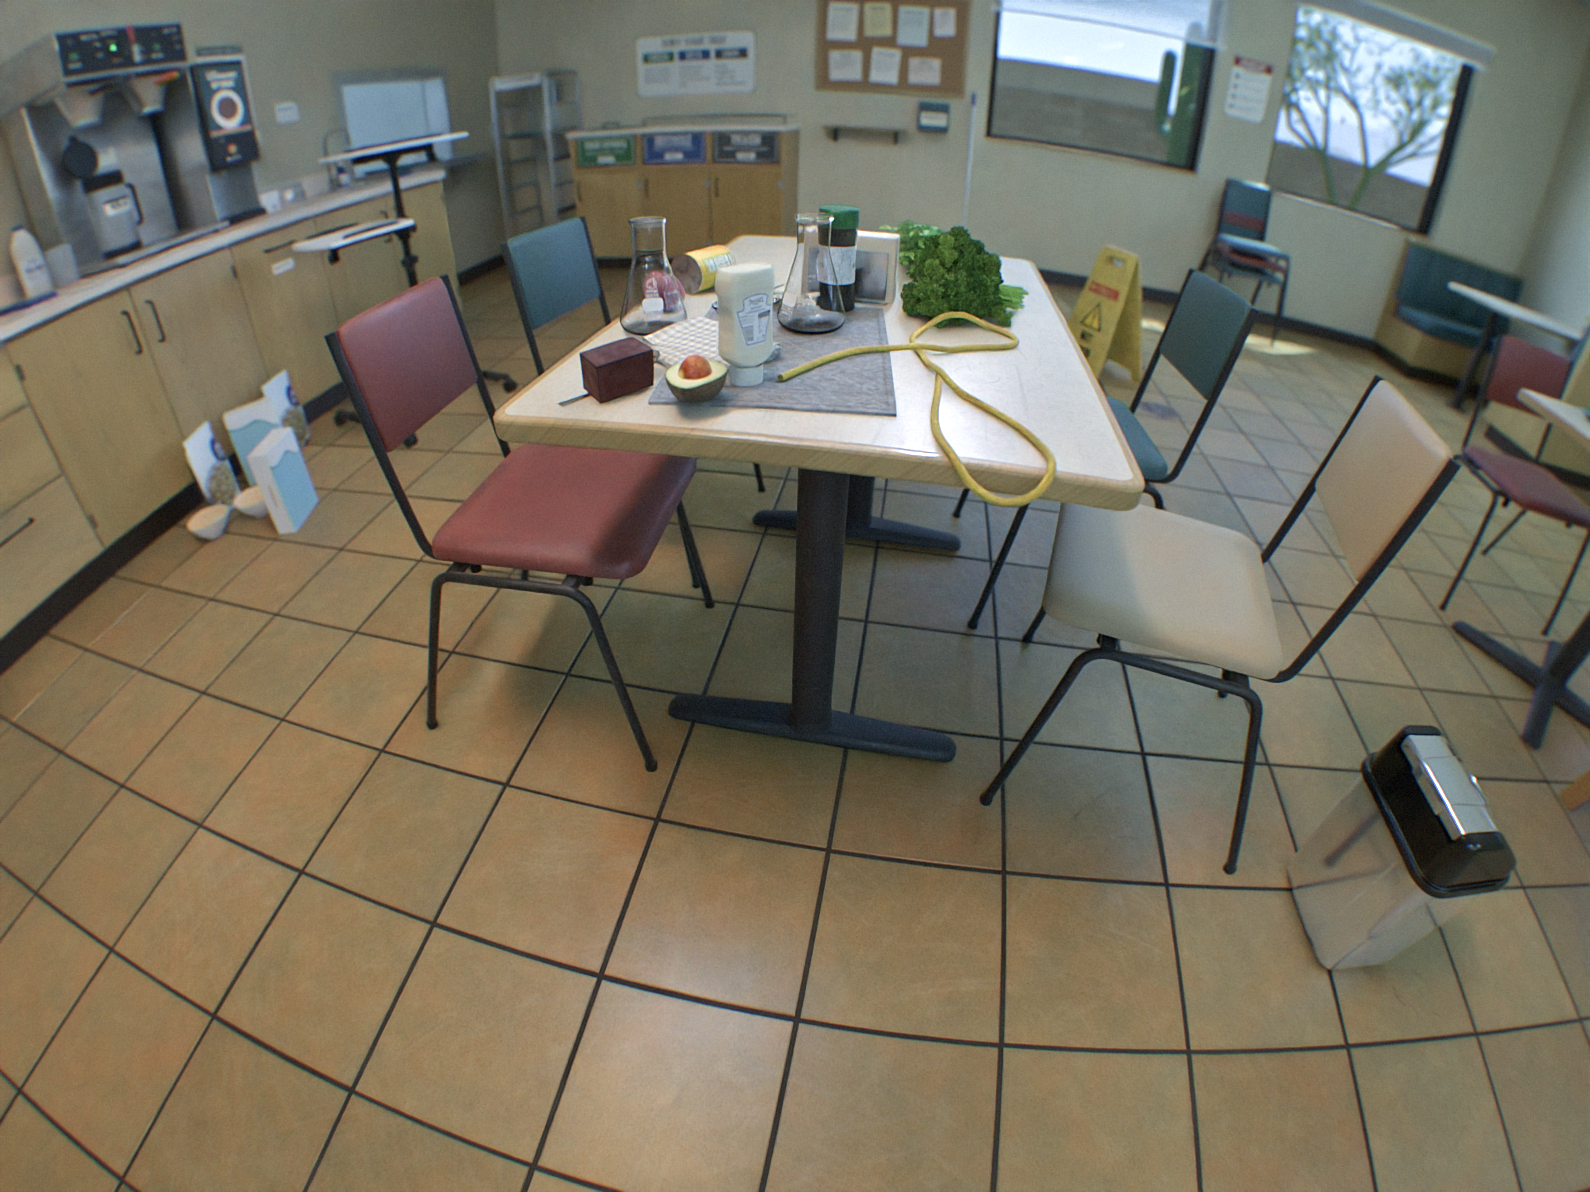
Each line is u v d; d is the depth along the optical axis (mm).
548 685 1460
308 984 892
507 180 4625
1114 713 1406
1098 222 4163
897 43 3693
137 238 1691
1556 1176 530
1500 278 3377
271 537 1910
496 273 4654
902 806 1236
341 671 1465
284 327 2263
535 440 788
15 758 1143
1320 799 1191
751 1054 881
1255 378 3242
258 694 1389
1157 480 1402
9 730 1206
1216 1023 868
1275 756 1290
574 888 1088
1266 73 3241
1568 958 807
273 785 1196
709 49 3908
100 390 1542
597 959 990
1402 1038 784
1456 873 680
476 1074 824
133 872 987
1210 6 3066
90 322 1455
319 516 2003
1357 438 903
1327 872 938
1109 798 1234
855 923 1053
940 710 1422
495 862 1116
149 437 1758
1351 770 1244
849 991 961
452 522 1154
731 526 1950
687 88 4100
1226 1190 665
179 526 1977
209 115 1783
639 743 1250
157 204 1891
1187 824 1175
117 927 893
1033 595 1724
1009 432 761
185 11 1822
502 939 1003
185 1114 682
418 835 1144
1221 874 1083
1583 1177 510
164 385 1779
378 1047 832
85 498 1551
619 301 3832
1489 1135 619
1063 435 762
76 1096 647
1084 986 945
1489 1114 644
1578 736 1241
